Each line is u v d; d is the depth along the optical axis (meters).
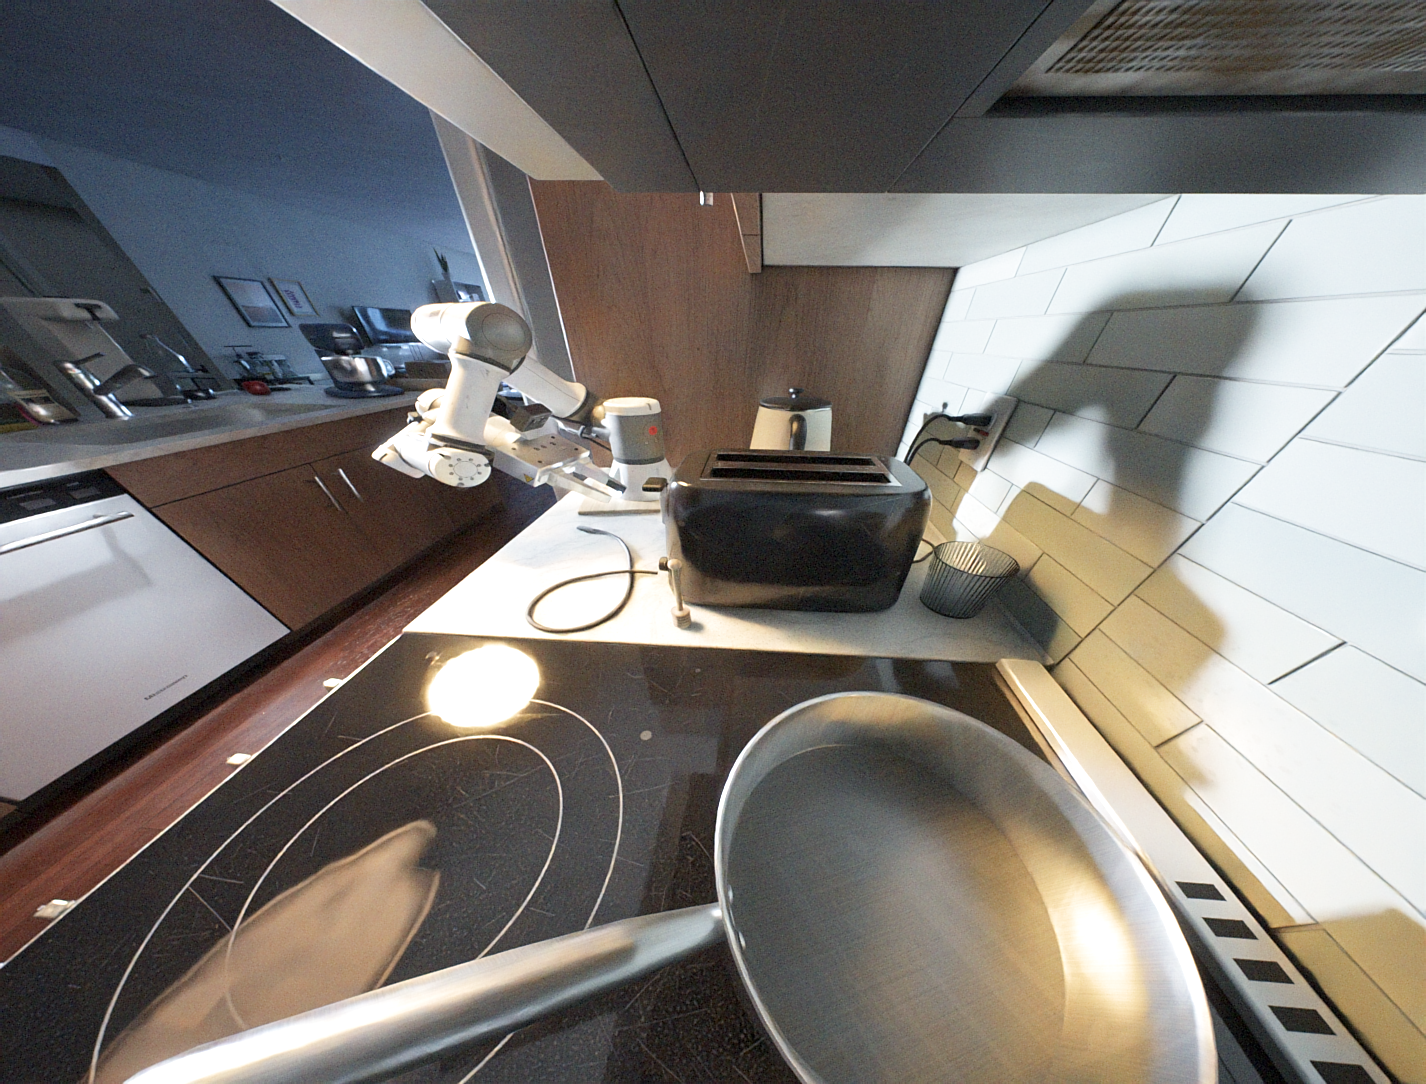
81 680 0.930
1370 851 0.183
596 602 0.453
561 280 0.665
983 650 0.394
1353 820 0.189
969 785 0.256
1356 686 0.191
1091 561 0.343
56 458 0.894
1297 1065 0.162
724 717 0.316
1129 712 0.301
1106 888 0.180
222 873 0.221
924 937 0.200
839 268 0.632
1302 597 0.211
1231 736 0.238
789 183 0.152
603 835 0.241
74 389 4.169
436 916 0.207
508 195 0.619
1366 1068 0.161
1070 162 0.129
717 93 0.095
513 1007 0.122
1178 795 0.264
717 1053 0.169
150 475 1.014
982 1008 0.179
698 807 0.256
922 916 0.207
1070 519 0.369
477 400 0.480
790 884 0.218
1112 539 0.324
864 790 0.263
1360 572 0.192
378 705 0.321
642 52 0.082
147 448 0.986
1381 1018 0.177
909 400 0.763
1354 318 0.200
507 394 4.452
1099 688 0.327
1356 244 0.201
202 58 1.853
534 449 0.563
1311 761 0.204
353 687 0.337
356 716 0.312
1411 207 0.184
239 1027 0.173
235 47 1.775
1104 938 0.176
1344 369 0.202
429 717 0.312
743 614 0.438
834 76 0.088
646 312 0.689
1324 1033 0.169
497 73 0.089
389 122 2.402
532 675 0.352
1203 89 0.095
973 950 0.196
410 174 3.214
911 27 0.074
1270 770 0.219
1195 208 0.279
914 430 0.748
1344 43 0.079
